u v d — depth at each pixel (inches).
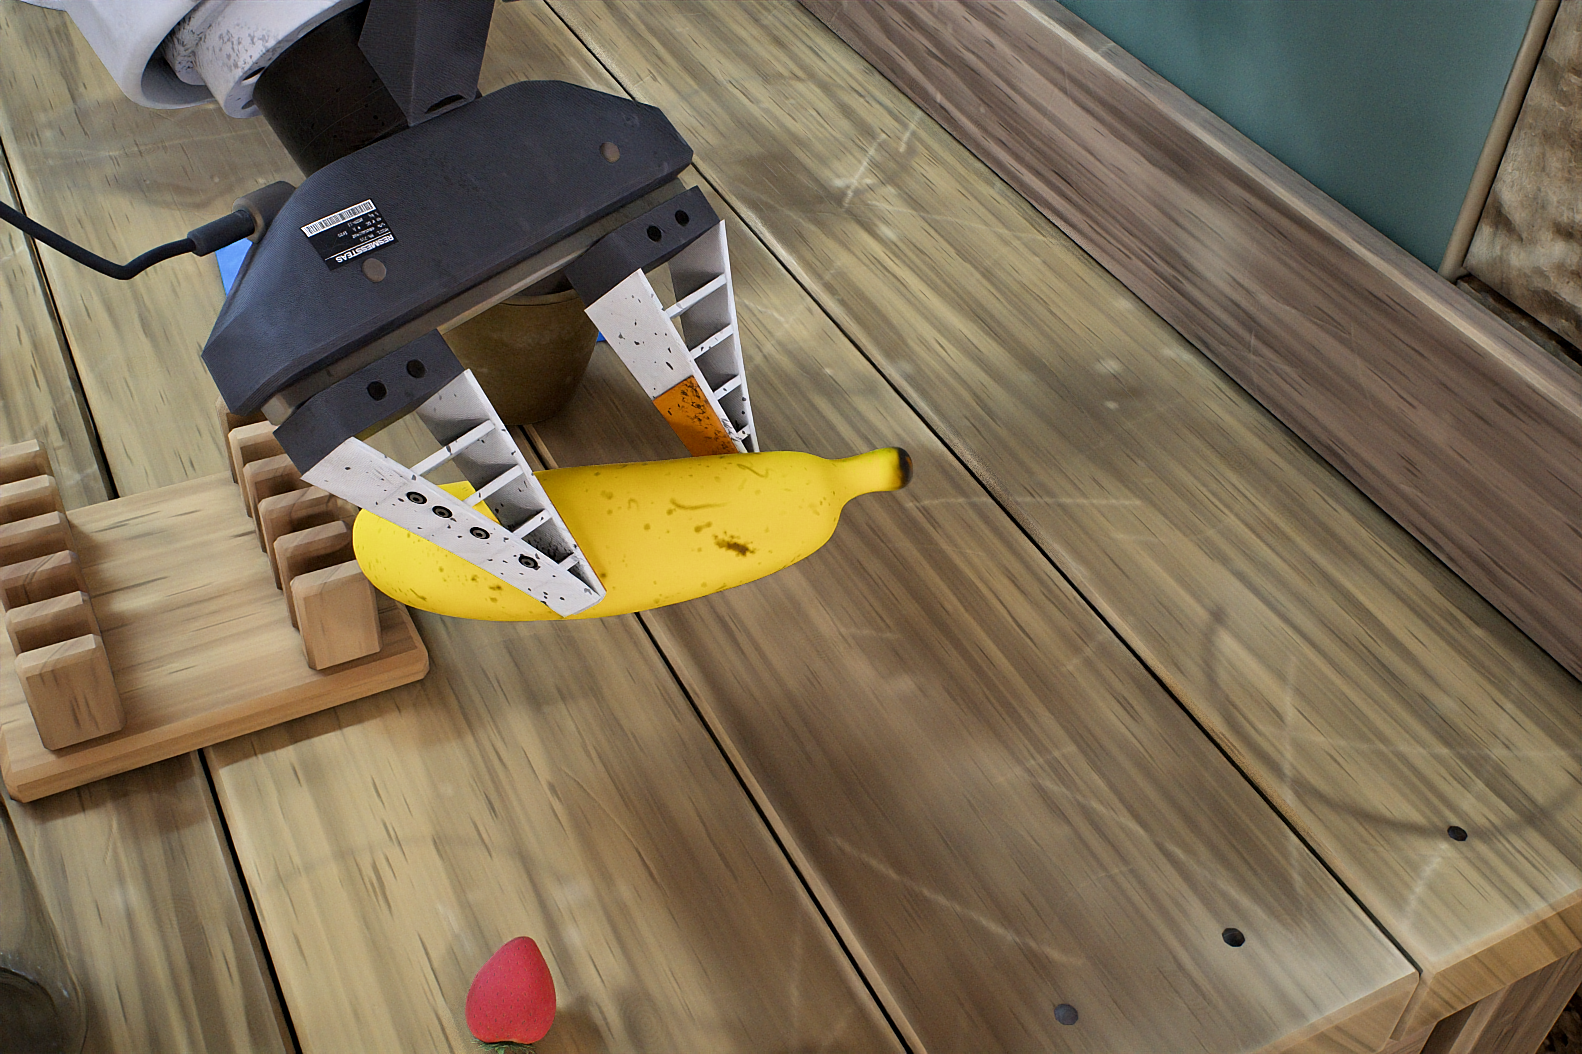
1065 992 18.66
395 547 17.41
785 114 33.80
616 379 26.78
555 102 16.94
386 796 20.20
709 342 17.65
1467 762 21.57
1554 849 20.57
